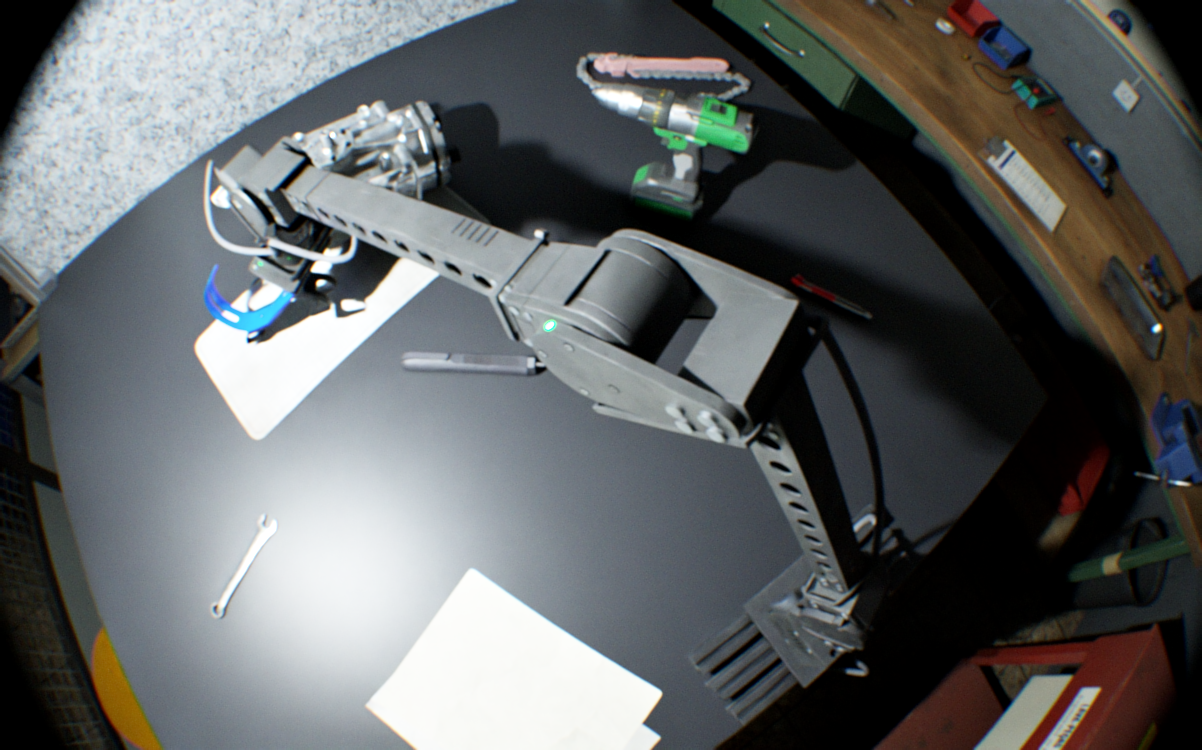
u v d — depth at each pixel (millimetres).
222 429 734
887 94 1152
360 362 788
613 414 365
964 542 1658
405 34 1011
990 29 1166
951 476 804
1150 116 958
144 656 598
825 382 838
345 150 727
